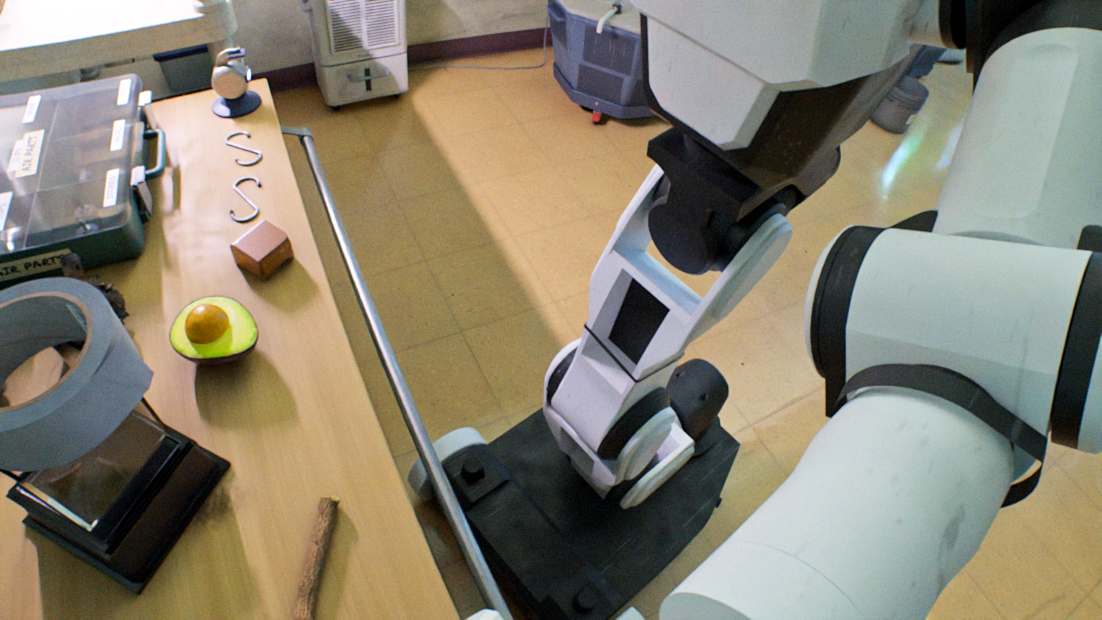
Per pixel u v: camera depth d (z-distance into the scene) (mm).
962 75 3614
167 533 415
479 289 1868
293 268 613
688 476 1359
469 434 1352
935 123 3057
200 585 403
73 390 282
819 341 262
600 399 856
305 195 2051
